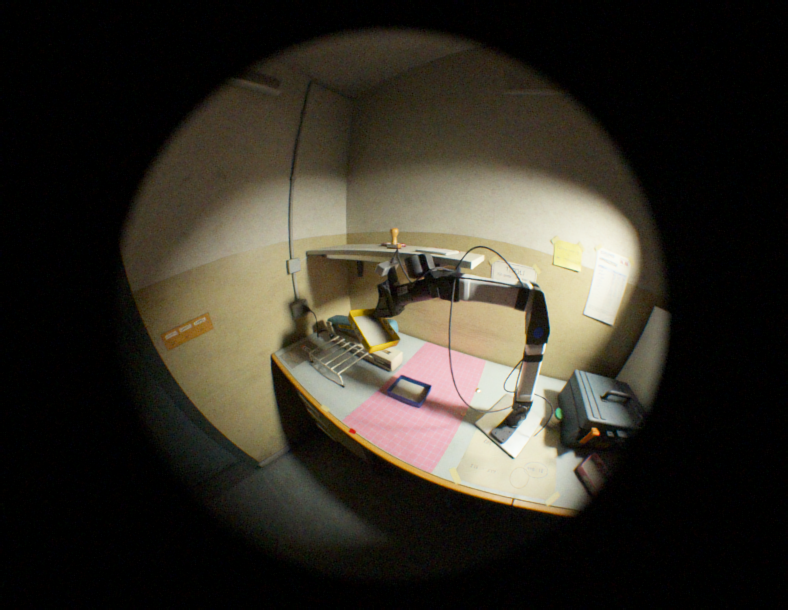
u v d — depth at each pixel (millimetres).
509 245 560
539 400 450
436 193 660
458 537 280
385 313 546
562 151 220
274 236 681
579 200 272
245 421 617
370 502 592
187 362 352
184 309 343
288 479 635
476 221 610
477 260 492
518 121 262
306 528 313
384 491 686
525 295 289
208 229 373
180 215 232
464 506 488
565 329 472
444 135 493
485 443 364
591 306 359
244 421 611
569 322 453
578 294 400
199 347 418
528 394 329
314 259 923
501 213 530
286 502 449
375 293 1067
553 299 492
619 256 210
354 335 875
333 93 455
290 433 922
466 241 670
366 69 303
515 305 312
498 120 312
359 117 647
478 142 430
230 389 561
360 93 531
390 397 599
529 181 389
